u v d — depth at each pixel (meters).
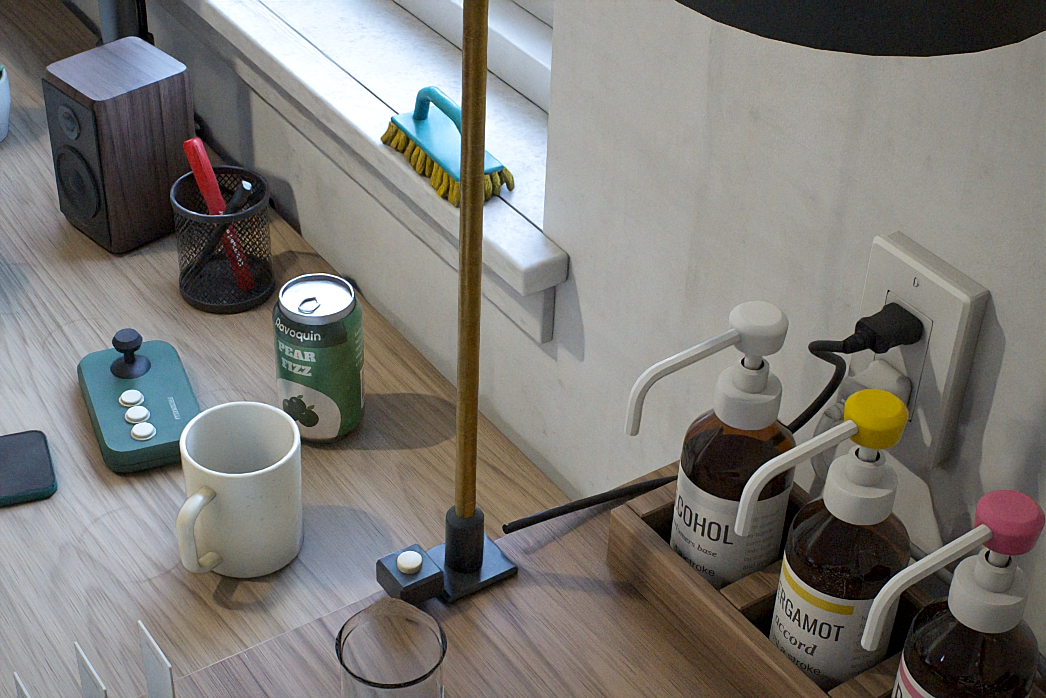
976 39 0.411
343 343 1.249
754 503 0.782
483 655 0.922
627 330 1.157
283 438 1.193
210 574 1.189
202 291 1.459
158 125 1.460
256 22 1.458
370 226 1.449
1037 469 0.868
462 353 0.878
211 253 1.442
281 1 1.493
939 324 0.867
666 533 0.980
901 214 0.893
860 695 0.855
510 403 1.336
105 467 1.276
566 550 0.990
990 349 0.869
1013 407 0.868
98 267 1.488
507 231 1.206
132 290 1.461
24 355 1.383
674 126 1.037
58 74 1.443
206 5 1.494
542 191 1.251
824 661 0.869
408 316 1.443
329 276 1.275
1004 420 0.877
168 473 1.273
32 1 1.906
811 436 1.021
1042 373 0.843
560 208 1.180
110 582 1.179
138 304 1.445
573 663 0.919
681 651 0.929
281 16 1.469
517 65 1.360
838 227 0.939
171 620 1.152
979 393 0.886
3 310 1.432
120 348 1.313
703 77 0.997
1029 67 0.788
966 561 0.786
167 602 1.166
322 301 1.253
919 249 0.883
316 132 1.452
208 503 1.147
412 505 1.254
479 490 1.270
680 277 1.083
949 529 0.941
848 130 0.906
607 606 0.955
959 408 0.899
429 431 1.323
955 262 0.870
